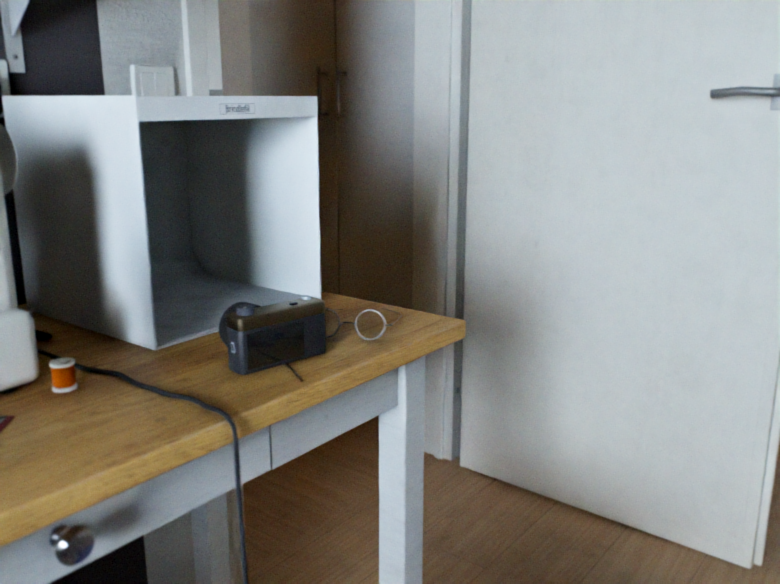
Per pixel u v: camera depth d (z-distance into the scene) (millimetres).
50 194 1009
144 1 1250
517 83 1869
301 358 899
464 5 1959
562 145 1825
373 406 1008
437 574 1725
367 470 2206
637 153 1715
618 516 1921
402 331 1011
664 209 1700
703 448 1748
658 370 1781
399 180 2426
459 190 2074
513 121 1896
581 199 1821
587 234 1828
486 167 1970
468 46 2002
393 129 2401
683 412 1762
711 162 1618
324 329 915
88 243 976
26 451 667
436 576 1718
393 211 2464
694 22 1587
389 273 2525
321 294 1200
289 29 2580
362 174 2512
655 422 1810
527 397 2025
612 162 1755
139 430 710
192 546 1516
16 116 1022
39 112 986
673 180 1676
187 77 1332
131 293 940
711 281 1666
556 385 1962
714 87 1586
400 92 2357
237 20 2843
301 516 1963
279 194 1170
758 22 1512
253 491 2087
